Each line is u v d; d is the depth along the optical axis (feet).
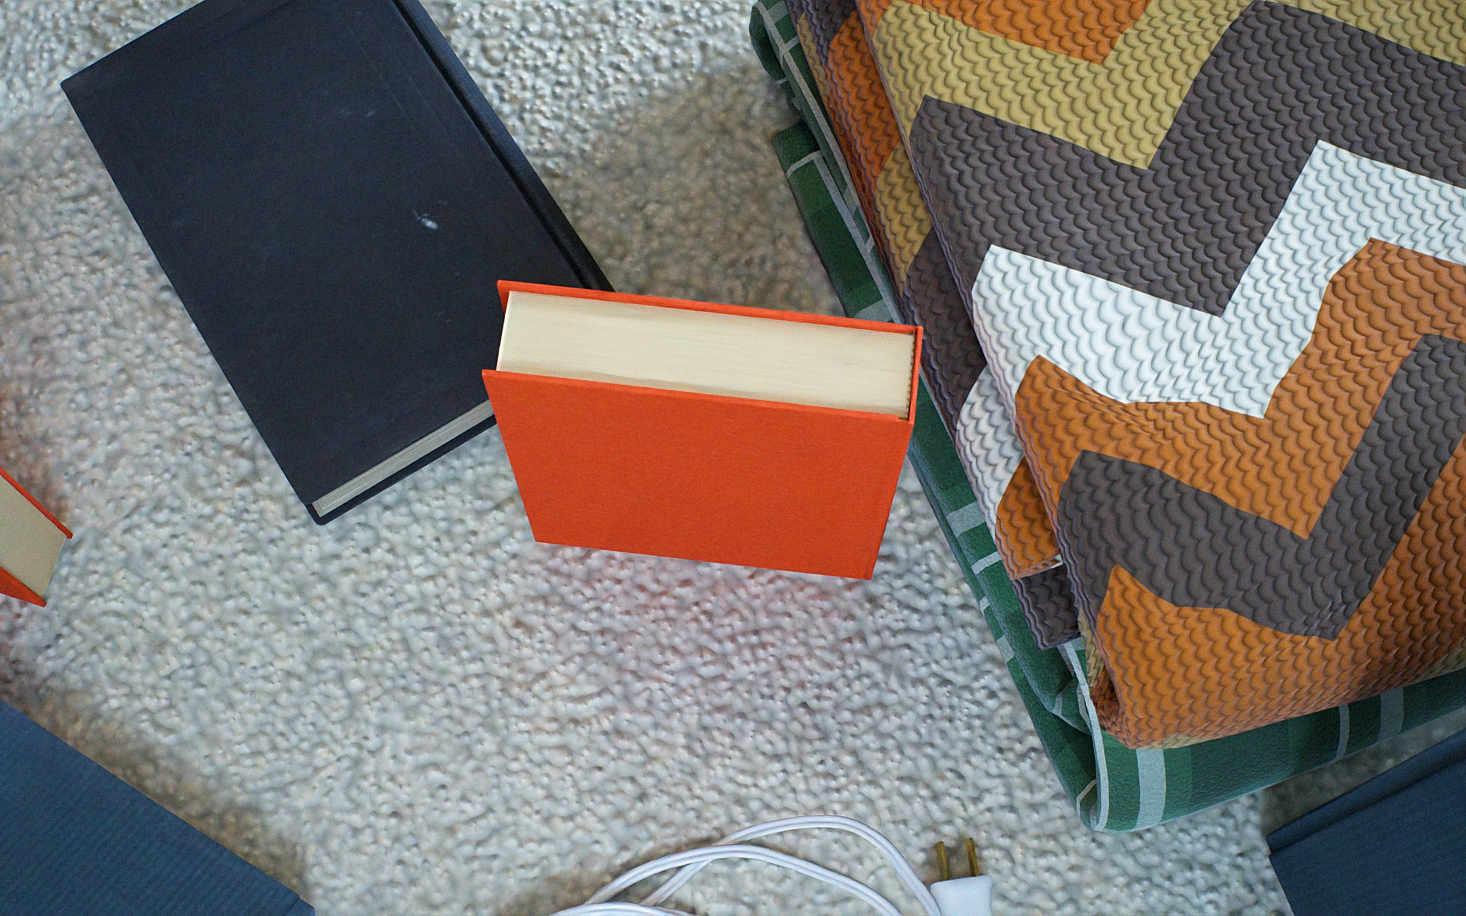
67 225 3.007
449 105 2.939
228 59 2.964
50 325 2.958
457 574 2.845
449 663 2.806
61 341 2.950
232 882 2.612
